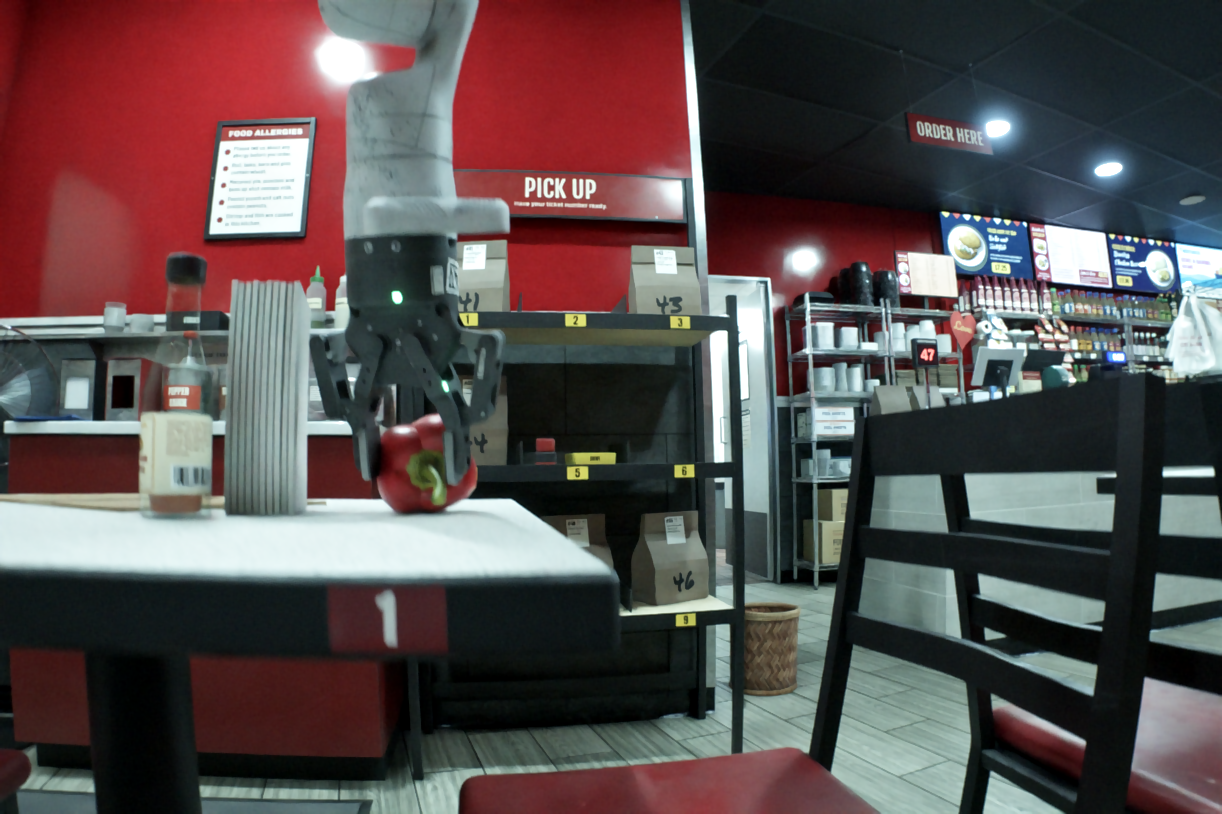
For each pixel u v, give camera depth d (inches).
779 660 88.46
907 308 193.09
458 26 16.28
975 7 101.02
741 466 70.27
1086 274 201.44
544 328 73.34
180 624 7.38
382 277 16.61
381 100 15.81
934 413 24.24
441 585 7.94
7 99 76.30
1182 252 209.90
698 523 82.39
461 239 83.80
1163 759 21.27
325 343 18.36
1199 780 19.33
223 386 68.56
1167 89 118.62
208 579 7.50
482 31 86.82
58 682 55.90
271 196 80.60
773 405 185.06
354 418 18.52
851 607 27.26
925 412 24.71
